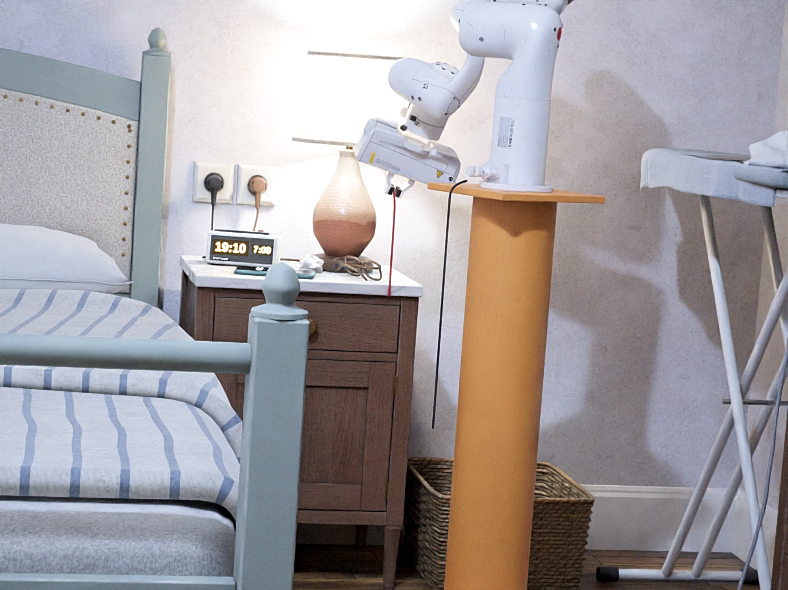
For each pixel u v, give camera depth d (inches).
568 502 147.54
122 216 151.42
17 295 123.61
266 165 155.90
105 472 80.69
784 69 162.30
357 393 145.15
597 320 163.14
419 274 159.73
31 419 90.57
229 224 156.24
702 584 155.84
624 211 162.37
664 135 162.19
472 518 129.72
